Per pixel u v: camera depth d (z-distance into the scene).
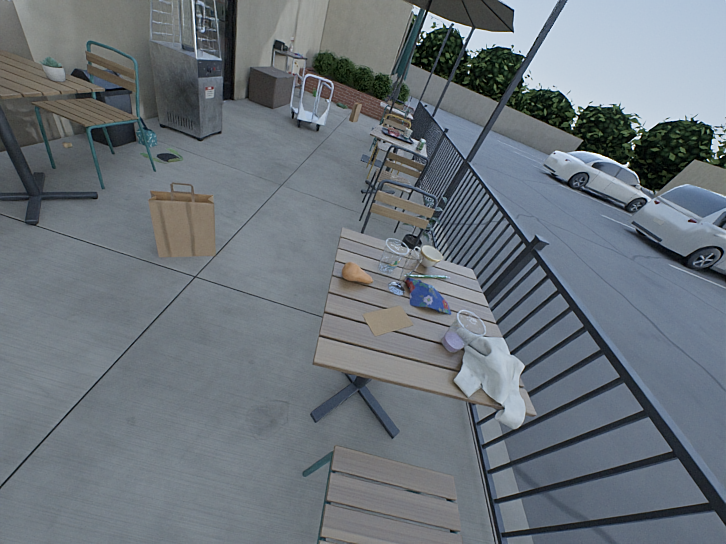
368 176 3.807
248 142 3.446
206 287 1.577
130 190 2.007
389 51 8.390
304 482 1.042
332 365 0.664
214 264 1.729
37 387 0.992
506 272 1.486
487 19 3.477
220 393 1.182
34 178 1.586
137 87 1.873
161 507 0.870
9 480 0.805
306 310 1.690
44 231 1.503
